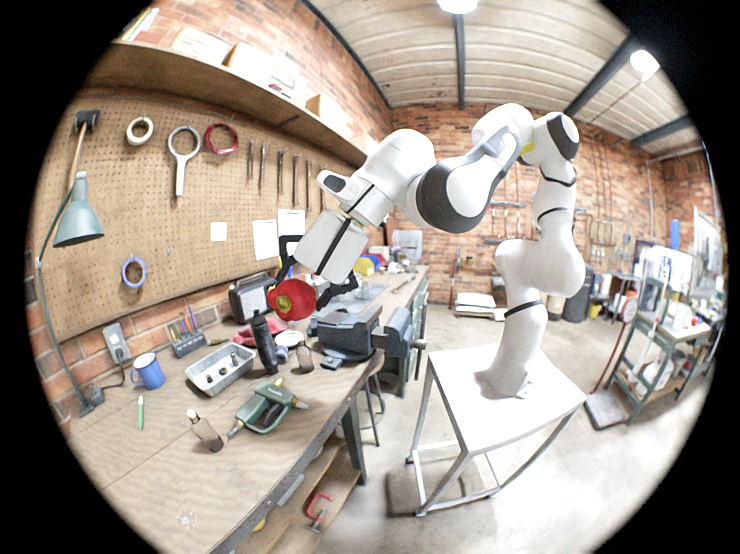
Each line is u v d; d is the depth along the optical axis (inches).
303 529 10.96
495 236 100.92
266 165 32.61
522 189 92.84
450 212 8.61
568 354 56.45
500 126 8.90
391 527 15.84
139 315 13.41
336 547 10.78
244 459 7.63
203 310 24.29
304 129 36.50
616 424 15.72
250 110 23.80
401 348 19.13
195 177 19.55
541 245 12.45
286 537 8.65
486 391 16.25
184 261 20.24
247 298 27.59
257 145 29.20
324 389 16.24
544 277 11.75
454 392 16.98
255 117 26.66
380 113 89.77
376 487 25.57
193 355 17.53
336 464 24.99
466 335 87.50
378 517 18.27
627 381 21.11
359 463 23.25
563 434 25.29
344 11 27.32
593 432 19.59
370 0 22.30
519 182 92.50
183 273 20.18
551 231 11.74
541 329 13.55
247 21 11.45
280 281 12.28
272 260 38.05
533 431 10.43
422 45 47.66
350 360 20.42
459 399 15.93
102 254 7.46
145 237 13.74
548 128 9.50
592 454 13.93
